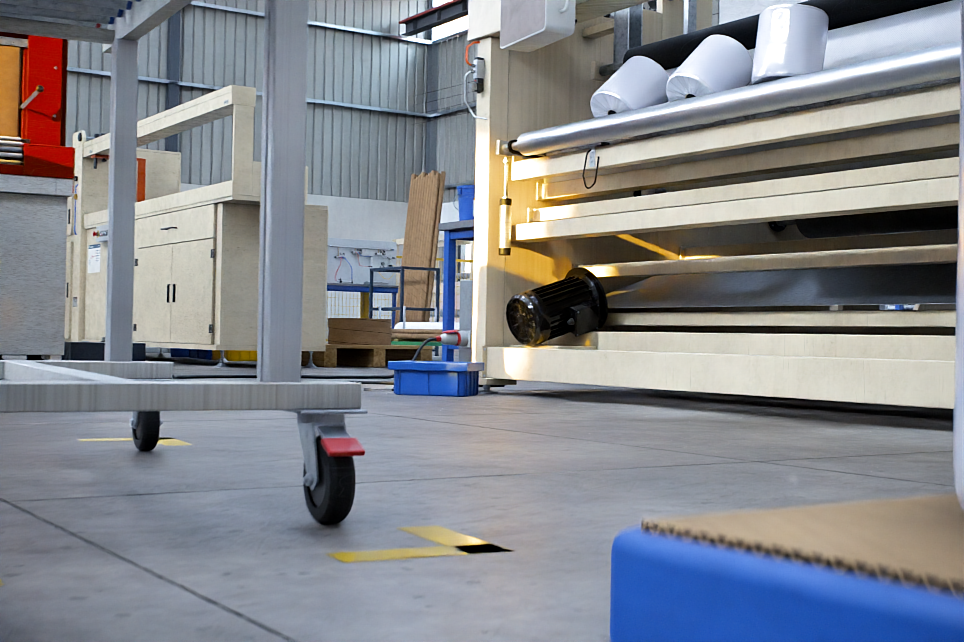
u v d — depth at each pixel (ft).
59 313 13.171
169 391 4.473
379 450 7.738
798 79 11.518
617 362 13.572
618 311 16.830
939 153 12.781
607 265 15.923
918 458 7.896
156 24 6.868
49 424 9.323
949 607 1.059
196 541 4.262
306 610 3.233
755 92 11.936
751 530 1.333
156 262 27.360
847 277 13.883
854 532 1.330
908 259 12.164
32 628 2.983
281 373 4.688
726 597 1.263
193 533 4.429
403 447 7.977
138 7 6.917
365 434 8.955
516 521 4.866
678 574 1.322
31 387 4.264
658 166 14.343
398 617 3.173
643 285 16.623
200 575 3.670
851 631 1.134
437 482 6.109
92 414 10.506
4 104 13.357
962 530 1.356
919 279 12.896
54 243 13.150
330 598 3.385
